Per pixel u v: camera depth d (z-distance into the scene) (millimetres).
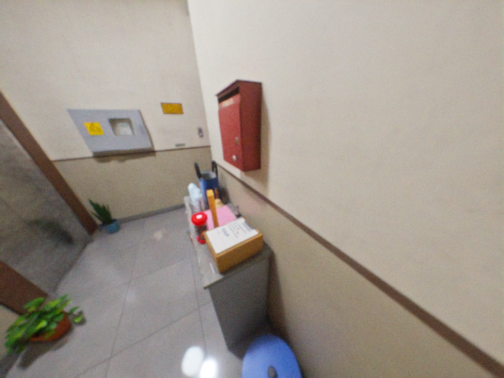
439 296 219
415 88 190
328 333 478
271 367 639
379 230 269
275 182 534
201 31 817
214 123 1039
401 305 267
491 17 138
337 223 344
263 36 406
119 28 1512
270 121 472
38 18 1282
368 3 208
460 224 185
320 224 392
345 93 262
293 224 500
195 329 1059
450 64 163
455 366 222
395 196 236
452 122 171
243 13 457
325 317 471
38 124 1517
